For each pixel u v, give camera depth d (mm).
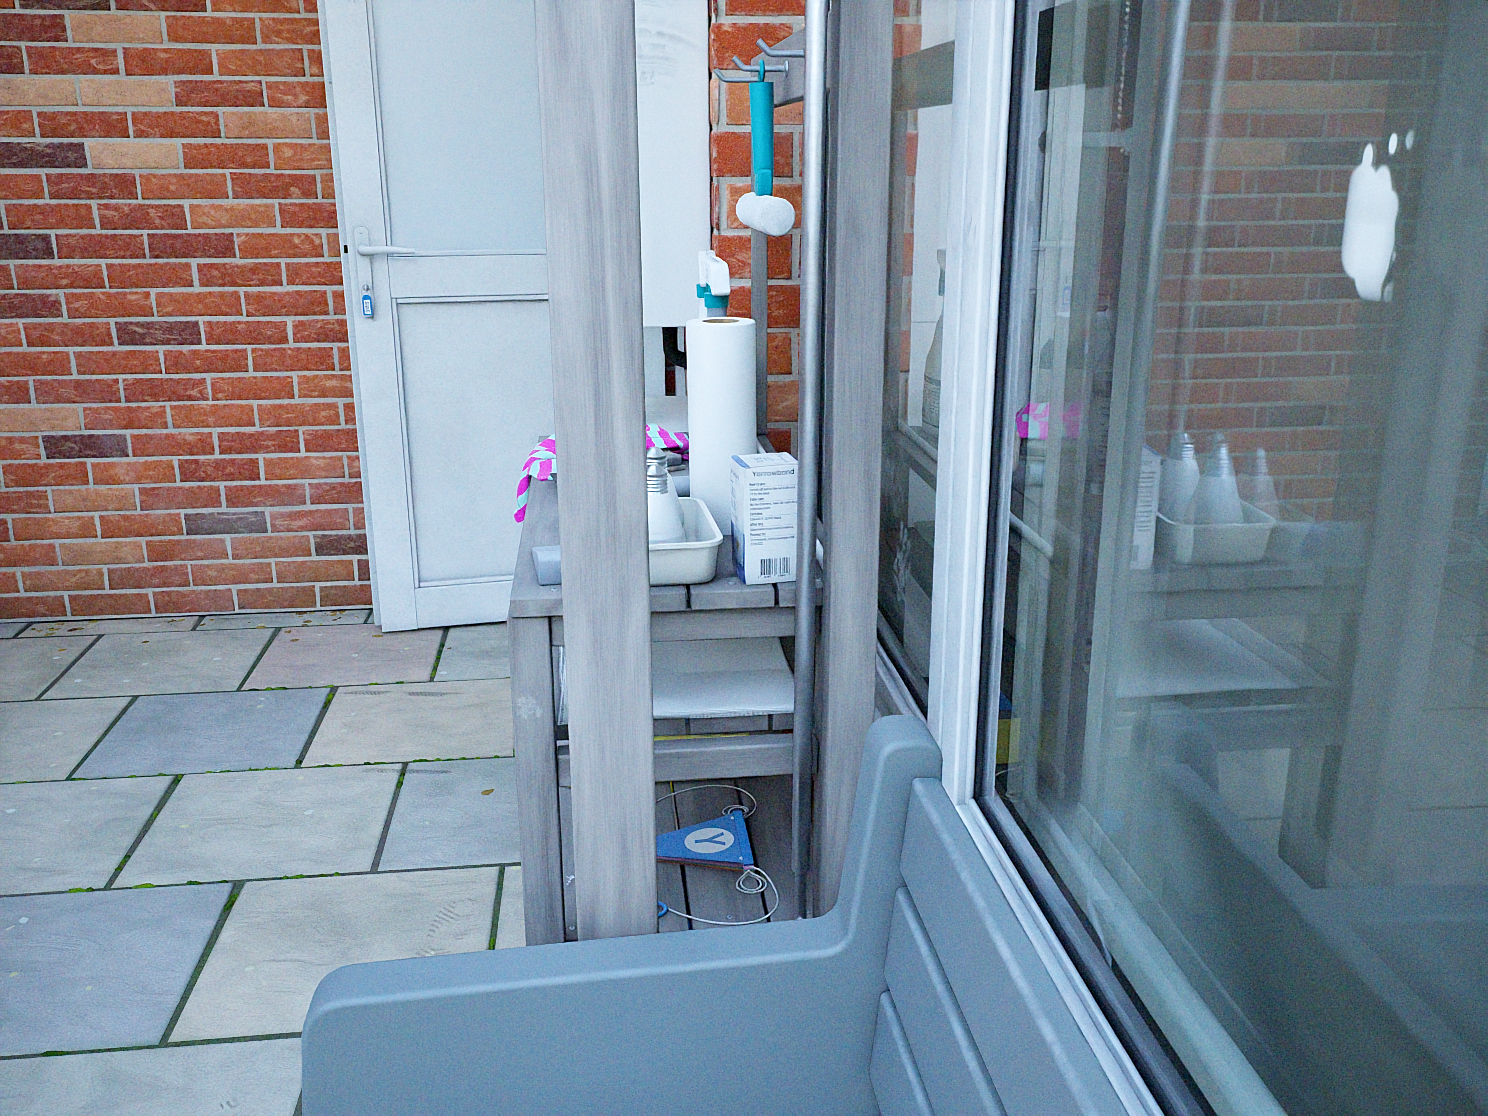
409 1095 1056
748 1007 1069
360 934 2219
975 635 1199
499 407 3525
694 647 1533
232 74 3375
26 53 3311
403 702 3164
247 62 3371
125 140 3394
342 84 3194
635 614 1066
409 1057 1046
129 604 3737
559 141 956
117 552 3689
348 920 2259
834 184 1127
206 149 3419
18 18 3285
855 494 1195
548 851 1340
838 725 1259
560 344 998
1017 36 1048
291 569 3761
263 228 3492
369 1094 1051
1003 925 825
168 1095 1844
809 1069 1093
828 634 1239
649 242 2072
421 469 3519
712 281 1728
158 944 2192
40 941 2203
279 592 3775
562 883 1365
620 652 1074
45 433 3579
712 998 1062
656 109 2017
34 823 2594
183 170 3430
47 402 3553
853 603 1225
